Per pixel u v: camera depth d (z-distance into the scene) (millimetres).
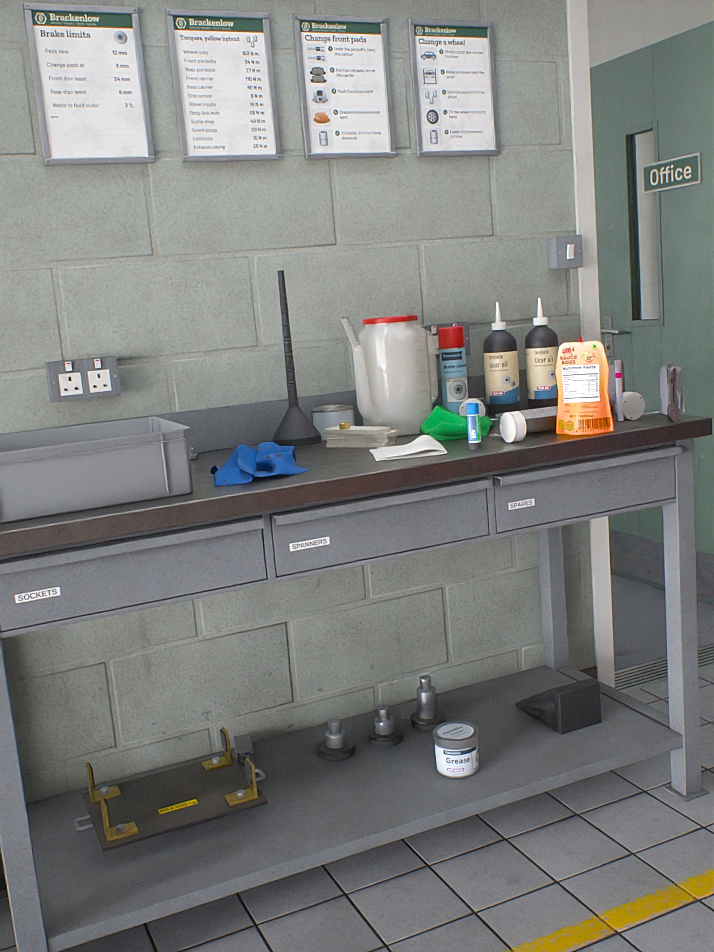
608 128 3753
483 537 2004
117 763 2334
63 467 1679
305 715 2523
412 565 2598
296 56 2296
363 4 2354
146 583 1727
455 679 2698
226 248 2289
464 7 2463
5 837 1678
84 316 2178
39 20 2061
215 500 1727
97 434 1977
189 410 2300
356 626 2552
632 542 3985
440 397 2552
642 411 2244
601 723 2395
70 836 2077
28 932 1715
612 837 2190
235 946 1924
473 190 2536
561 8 2577
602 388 2073
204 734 2416
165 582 1741
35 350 2144
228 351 2323
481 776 2184
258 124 2279
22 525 1624
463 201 2528
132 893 1851
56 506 1683
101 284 2184
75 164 2123
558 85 2604
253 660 2444
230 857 1945
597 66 3756
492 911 1965
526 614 2769
